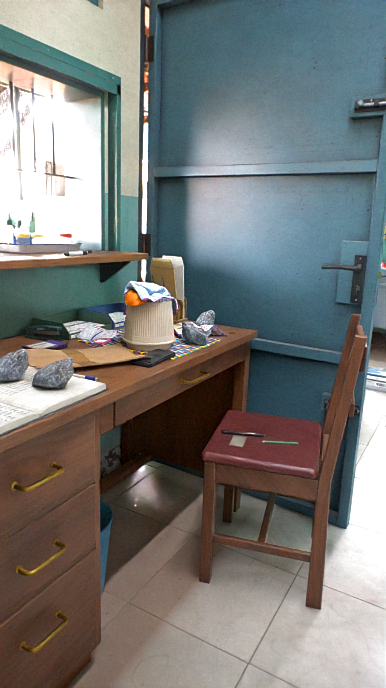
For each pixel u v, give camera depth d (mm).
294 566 1701
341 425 1372
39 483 944
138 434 2217
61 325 1601
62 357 1367
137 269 2202
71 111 1918
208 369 1590
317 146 1759
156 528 1883
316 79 1722
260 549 1530
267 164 1835
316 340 1883
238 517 1975
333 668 1310
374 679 1283
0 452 873
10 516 939
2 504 917
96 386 1115
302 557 1497
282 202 1864
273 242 1911
